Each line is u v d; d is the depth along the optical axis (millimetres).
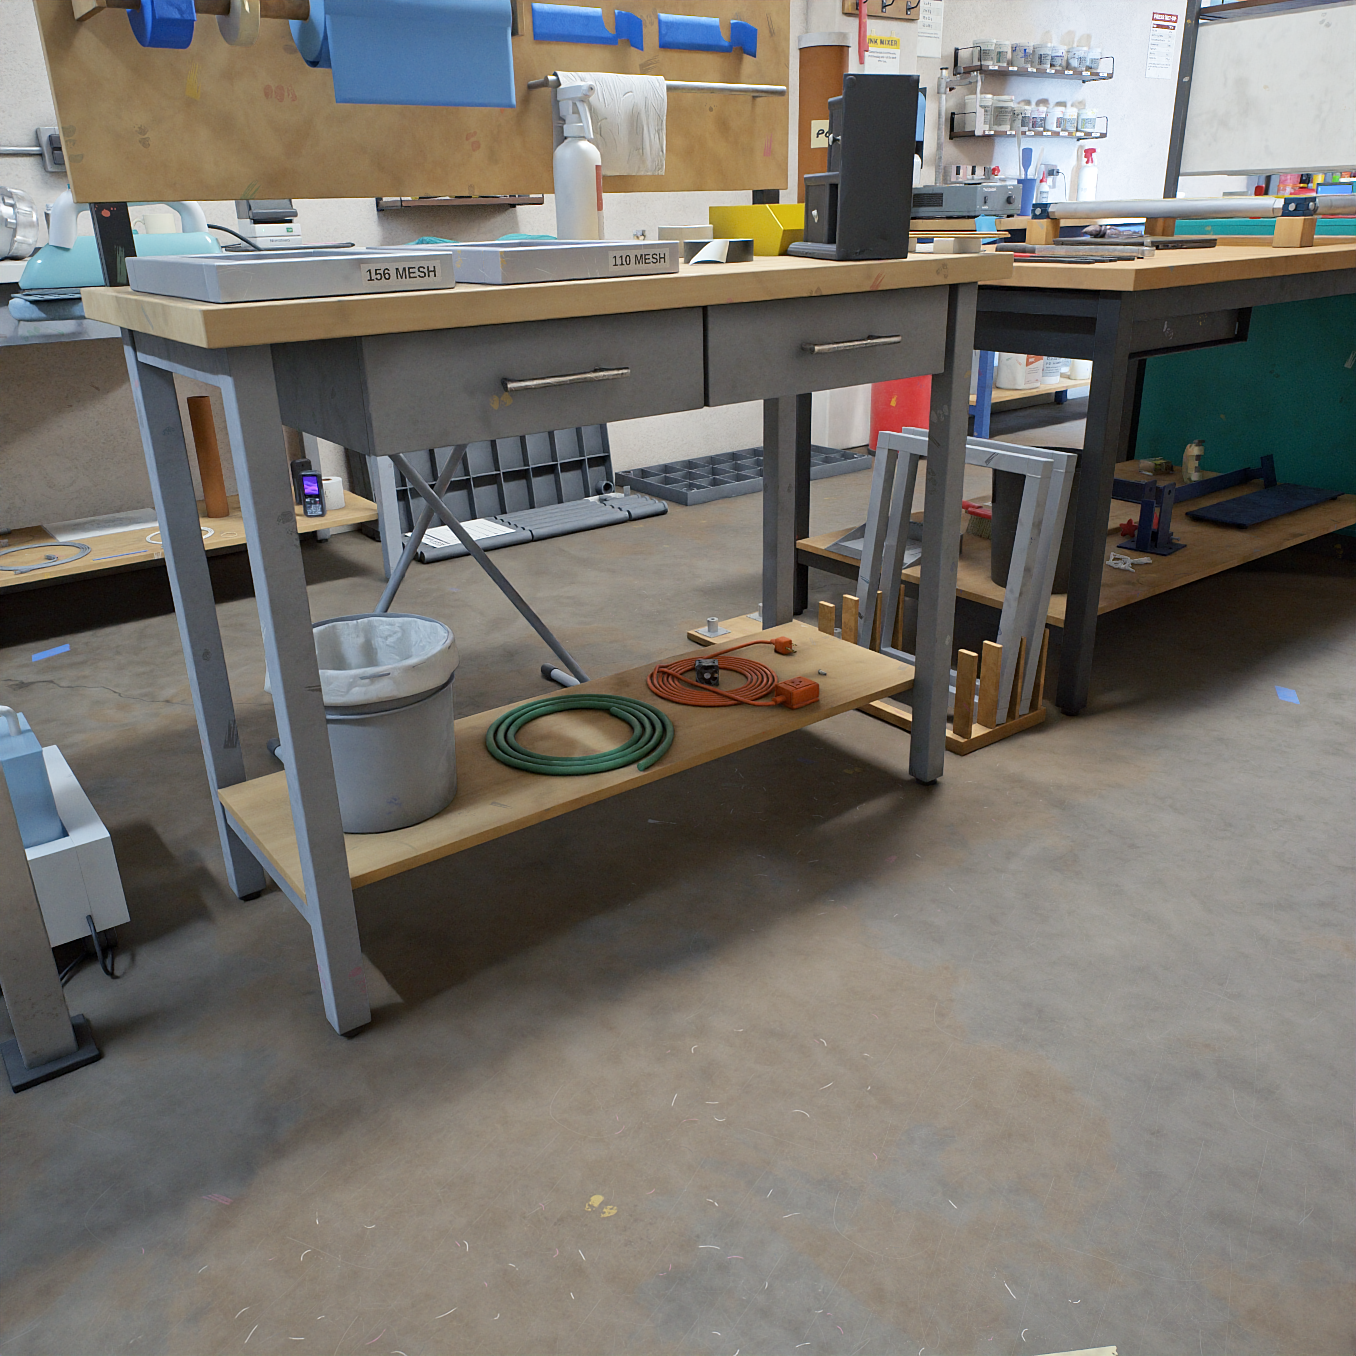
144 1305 1126
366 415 1270
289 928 1716
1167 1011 1490
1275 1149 1271
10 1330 1104
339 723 1495
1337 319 3150
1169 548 2716
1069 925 1671
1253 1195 1214
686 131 1913
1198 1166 1252
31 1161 1303
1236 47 3205
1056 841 1890
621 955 1633
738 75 1942
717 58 1909
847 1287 1124
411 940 1680
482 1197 1238
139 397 1496
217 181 1517
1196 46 3290
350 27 1424
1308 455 3298
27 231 2665
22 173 3048
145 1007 1553
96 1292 1141
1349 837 1877
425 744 1557
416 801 1575
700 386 1514
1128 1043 1436
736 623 2853
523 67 1718
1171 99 5797
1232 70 3228
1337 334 3159
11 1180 1277
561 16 1729
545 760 1736
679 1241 1179
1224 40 3226
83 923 1617
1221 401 3462
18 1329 1105
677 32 1851
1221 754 2166
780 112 2014
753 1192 1235
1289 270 2256
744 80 1952
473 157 1712
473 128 1700
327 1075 1420
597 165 1629
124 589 3324
